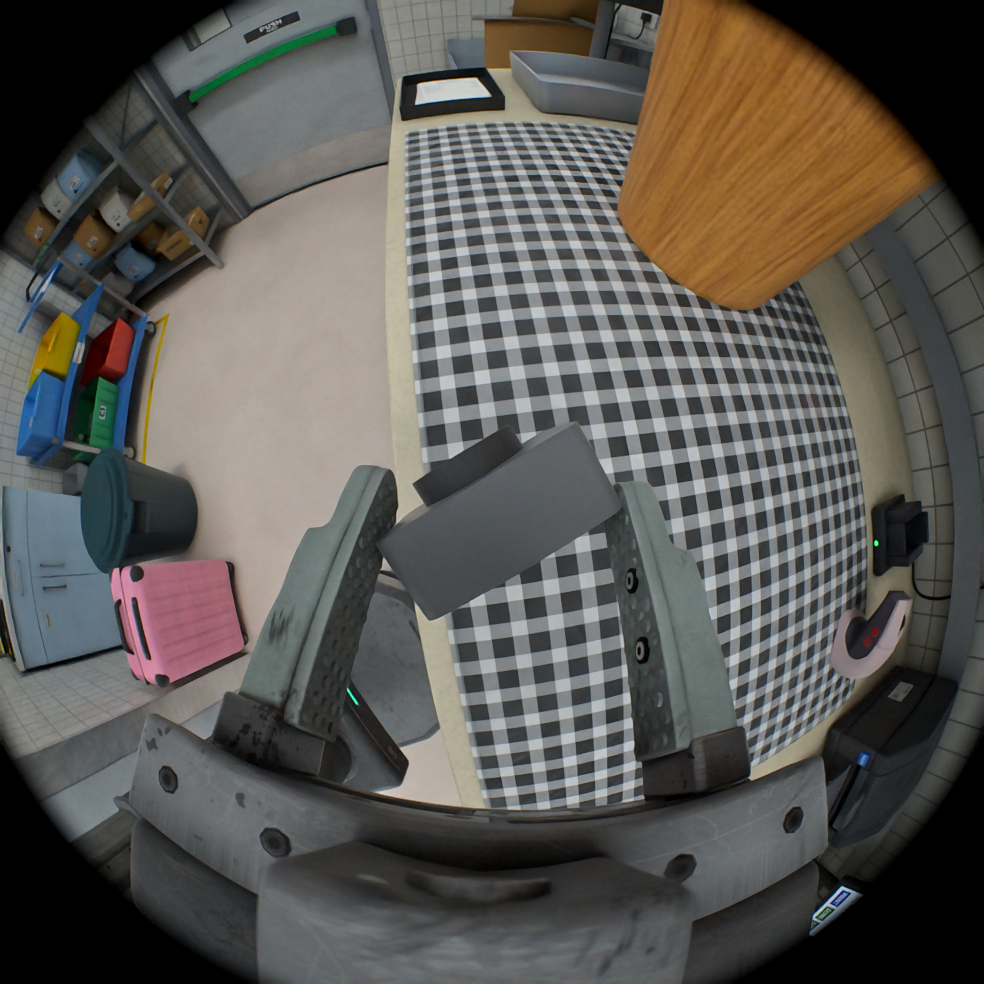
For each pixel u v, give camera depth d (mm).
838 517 252
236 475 1167
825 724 227
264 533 1146
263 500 1157
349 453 1173
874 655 170
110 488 677
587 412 261
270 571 1132
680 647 57
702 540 252
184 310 1258
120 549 697
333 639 62
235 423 1188
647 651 63
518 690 241
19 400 448
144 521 788
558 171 291
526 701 240
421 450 260
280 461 1171
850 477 257
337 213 1296
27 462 552
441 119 309
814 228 122
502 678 242
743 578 248
